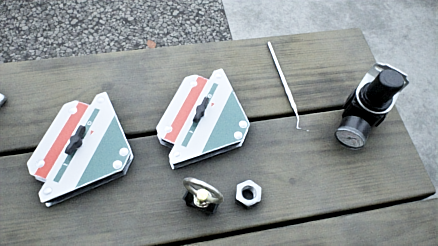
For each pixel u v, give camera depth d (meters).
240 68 0.549
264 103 0.523
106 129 0.461
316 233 0.443
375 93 0.444
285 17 1.769
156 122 0.496
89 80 0.518
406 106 1.581
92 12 1.692
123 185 0.451
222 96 0.496
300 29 1.740
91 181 0.428
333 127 0.513
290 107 0.523
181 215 0.440
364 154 0.497
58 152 0.442
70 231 0.421
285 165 0.480
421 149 1.488
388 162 0.494
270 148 0.490
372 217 0.457
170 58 0.547
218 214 0.444
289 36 0.585
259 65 0.554
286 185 0.468
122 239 0.422
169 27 1.685
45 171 0.430
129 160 0.464
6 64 0.520
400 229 0.453
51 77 0.516
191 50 0.557
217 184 0.461
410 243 0.446
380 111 0.461
